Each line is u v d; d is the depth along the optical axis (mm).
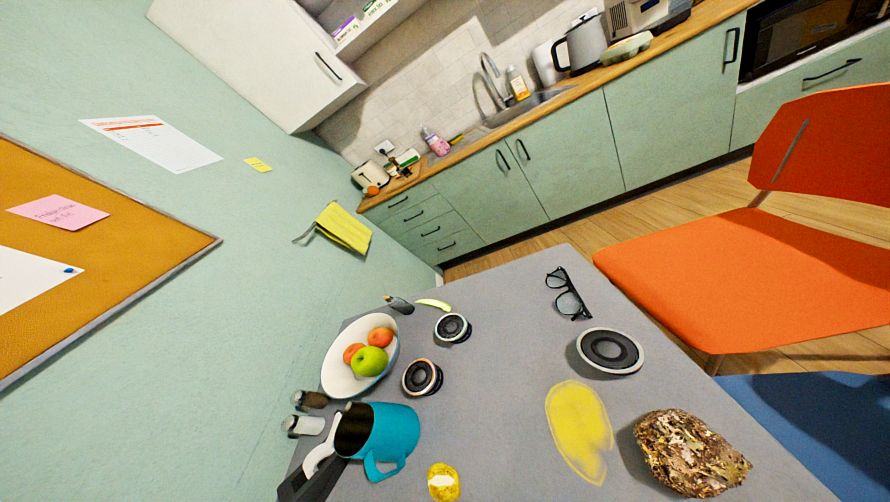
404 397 459
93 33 716
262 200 858
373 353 514
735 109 1042
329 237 1035
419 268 1595
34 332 350
